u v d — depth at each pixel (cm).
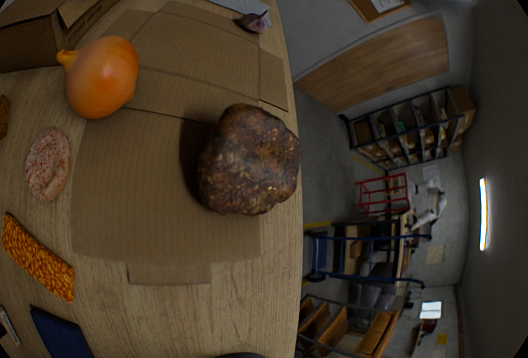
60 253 6.4
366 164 293.3
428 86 126.8
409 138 226.3
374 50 111.7
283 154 18.5
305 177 169.5
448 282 162.3
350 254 164.3
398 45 92.5
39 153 5.5
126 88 9.9
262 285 20.0
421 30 59.8
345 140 247.2
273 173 18.5
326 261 171.5
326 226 179.0
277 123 17.0
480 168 105.2
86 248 8.7
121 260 11.0
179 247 15.0
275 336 19.1
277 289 21.2
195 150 17.9
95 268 9.0
